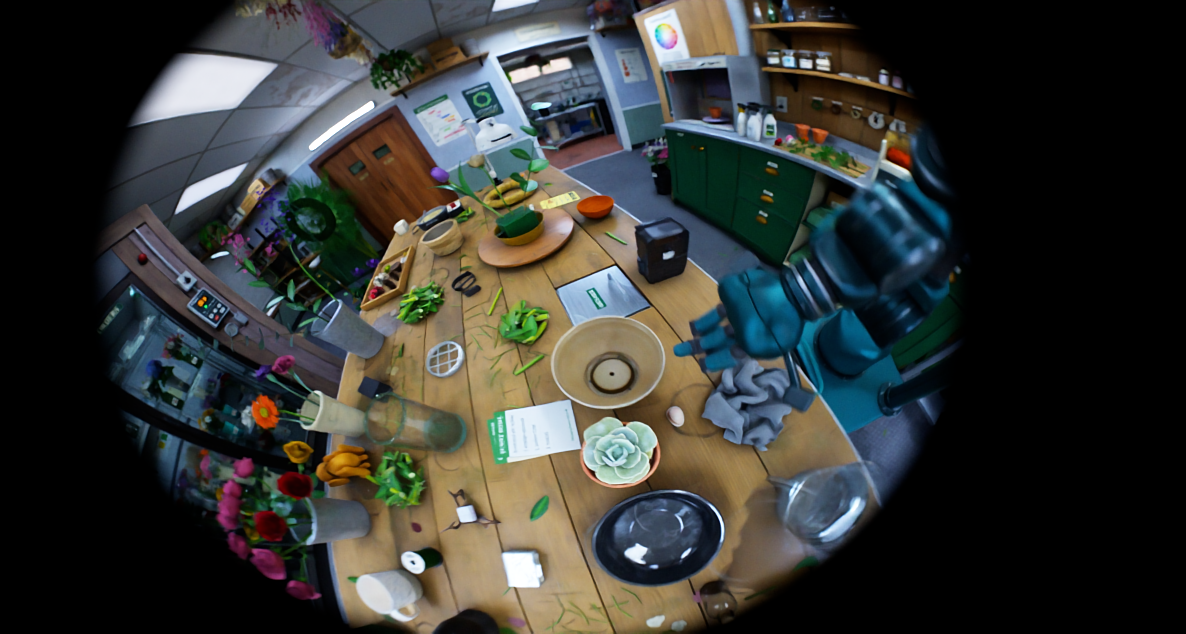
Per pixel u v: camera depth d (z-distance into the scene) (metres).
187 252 0.751
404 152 2.863
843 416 0.182
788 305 0.131
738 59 0.646
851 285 0.084
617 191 2.571
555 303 0.569
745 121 0.856
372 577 0.114
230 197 2.067
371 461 0.390
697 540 0.133
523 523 0.241
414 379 0.543
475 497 0.294
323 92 1.588
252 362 1.063
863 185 0.383
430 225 1.172
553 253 0.708
